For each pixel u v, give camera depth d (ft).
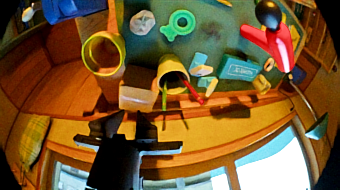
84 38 0.680
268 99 1.651
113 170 0.220
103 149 0.280
